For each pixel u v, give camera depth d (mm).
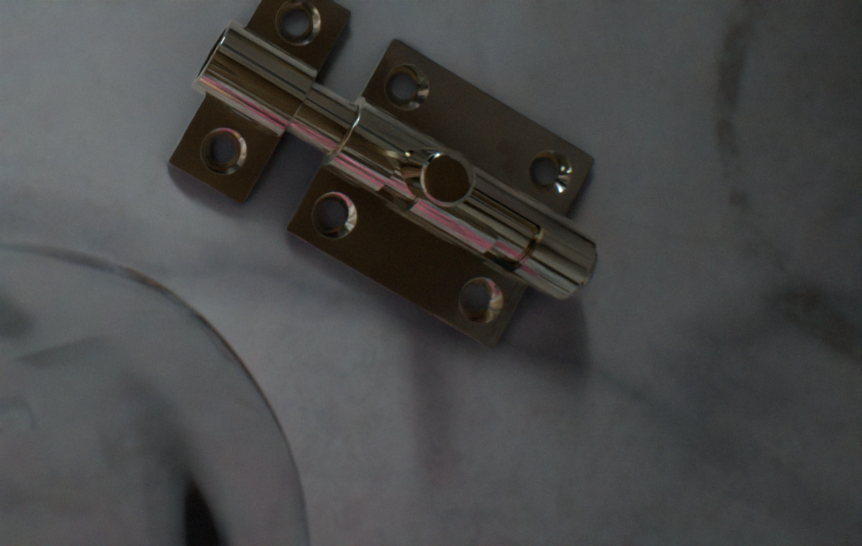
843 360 206
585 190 201
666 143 203
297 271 193
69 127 189
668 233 202
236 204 192
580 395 199
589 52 202
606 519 199
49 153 188
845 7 209
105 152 190
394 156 181
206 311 191
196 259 191
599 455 199
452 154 165
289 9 193
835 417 205
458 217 182
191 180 191
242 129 190
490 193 183
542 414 198
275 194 193
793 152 206
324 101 182
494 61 199
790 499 203
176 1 192
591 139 201
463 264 194
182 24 192
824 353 205
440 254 194
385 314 195
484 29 199
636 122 202
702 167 204
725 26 205
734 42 206
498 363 197
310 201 191
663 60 204
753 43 206
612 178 201
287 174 194
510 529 196
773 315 204
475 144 195
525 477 197
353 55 196
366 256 192
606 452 199
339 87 195
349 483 193
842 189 207
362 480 193
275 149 193
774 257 205
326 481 192
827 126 207
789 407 204
